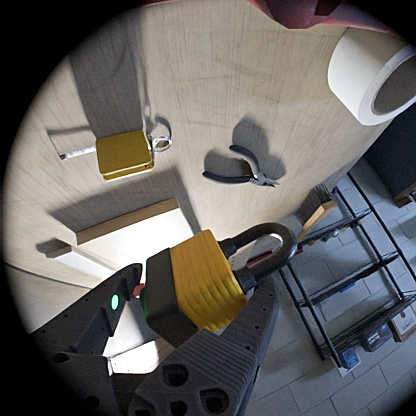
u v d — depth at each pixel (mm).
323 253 1533
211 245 104
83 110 135
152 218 273
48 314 296
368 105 184
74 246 282
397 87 207
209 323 91
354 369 1237
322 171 422
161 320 80
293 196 483
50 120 127
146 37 113
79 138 152
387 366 1256
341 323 1348
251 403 1118
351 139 348
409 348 1313
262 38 143
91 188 205
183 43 126
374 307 1411
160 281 93
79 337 58
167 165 226
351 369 1171
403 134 1518
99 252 291
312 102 229
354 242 1595
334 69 184
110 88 131
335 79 190
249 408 1103
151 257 111
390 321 1271
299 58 171
